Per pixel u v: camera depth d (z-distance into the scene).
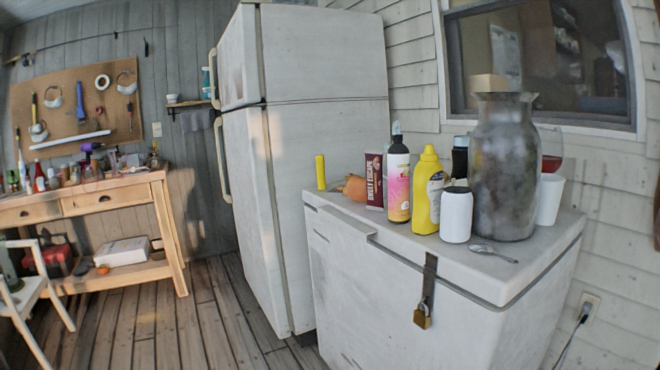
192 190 2.300
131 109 1.933
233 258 2.411
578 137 0.665
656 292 0.407
